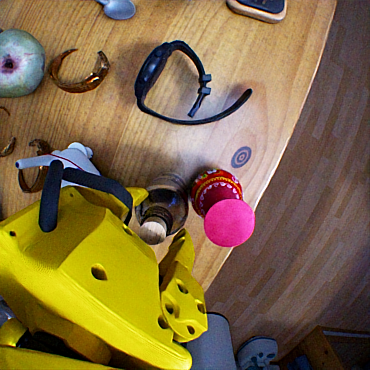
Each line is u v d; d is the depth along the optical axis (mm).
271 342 1298
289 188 1071
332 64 863
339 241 1136
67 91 174
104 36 169
